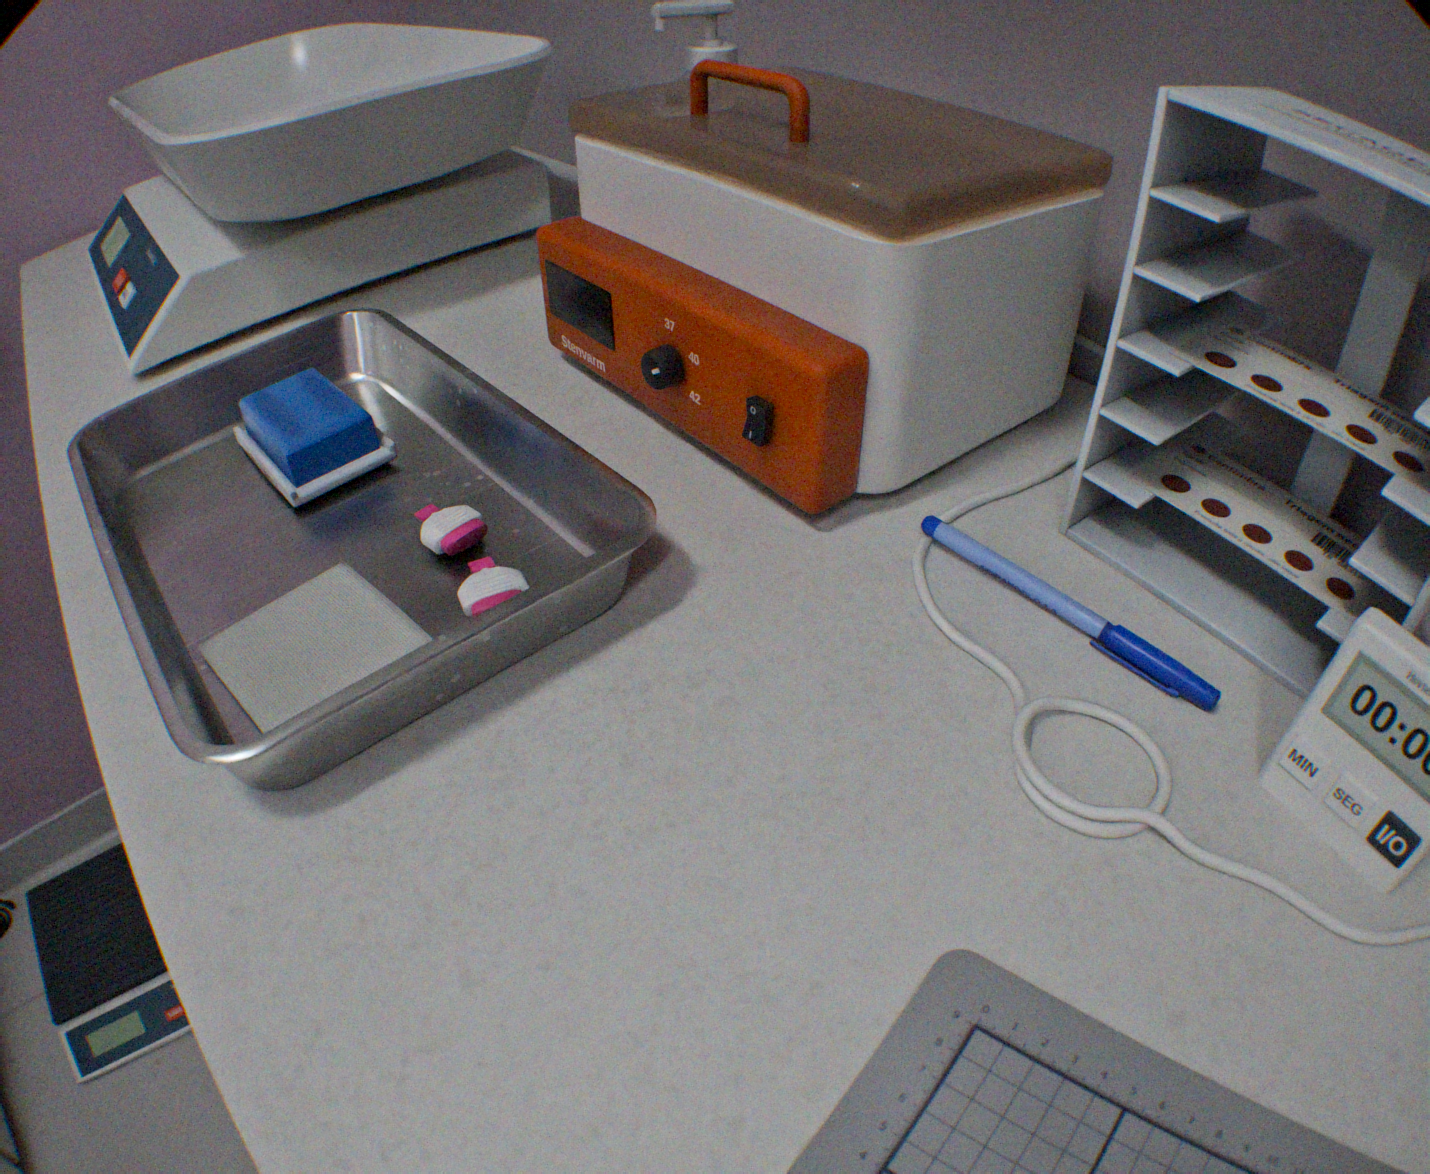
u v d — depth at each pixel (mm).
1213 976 252
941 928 270
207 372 463
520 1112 229
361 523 418
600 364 483
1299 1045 231
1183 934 263
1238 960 255
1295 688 334
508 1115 228
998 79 472
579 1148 222
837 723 331
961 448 433
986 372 411
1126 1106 222
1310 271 384
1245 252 342
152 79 741
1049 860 286
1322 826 285
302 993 251
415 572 392
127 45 753
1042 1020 244
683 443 465
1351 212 351
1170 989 250
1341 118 290
